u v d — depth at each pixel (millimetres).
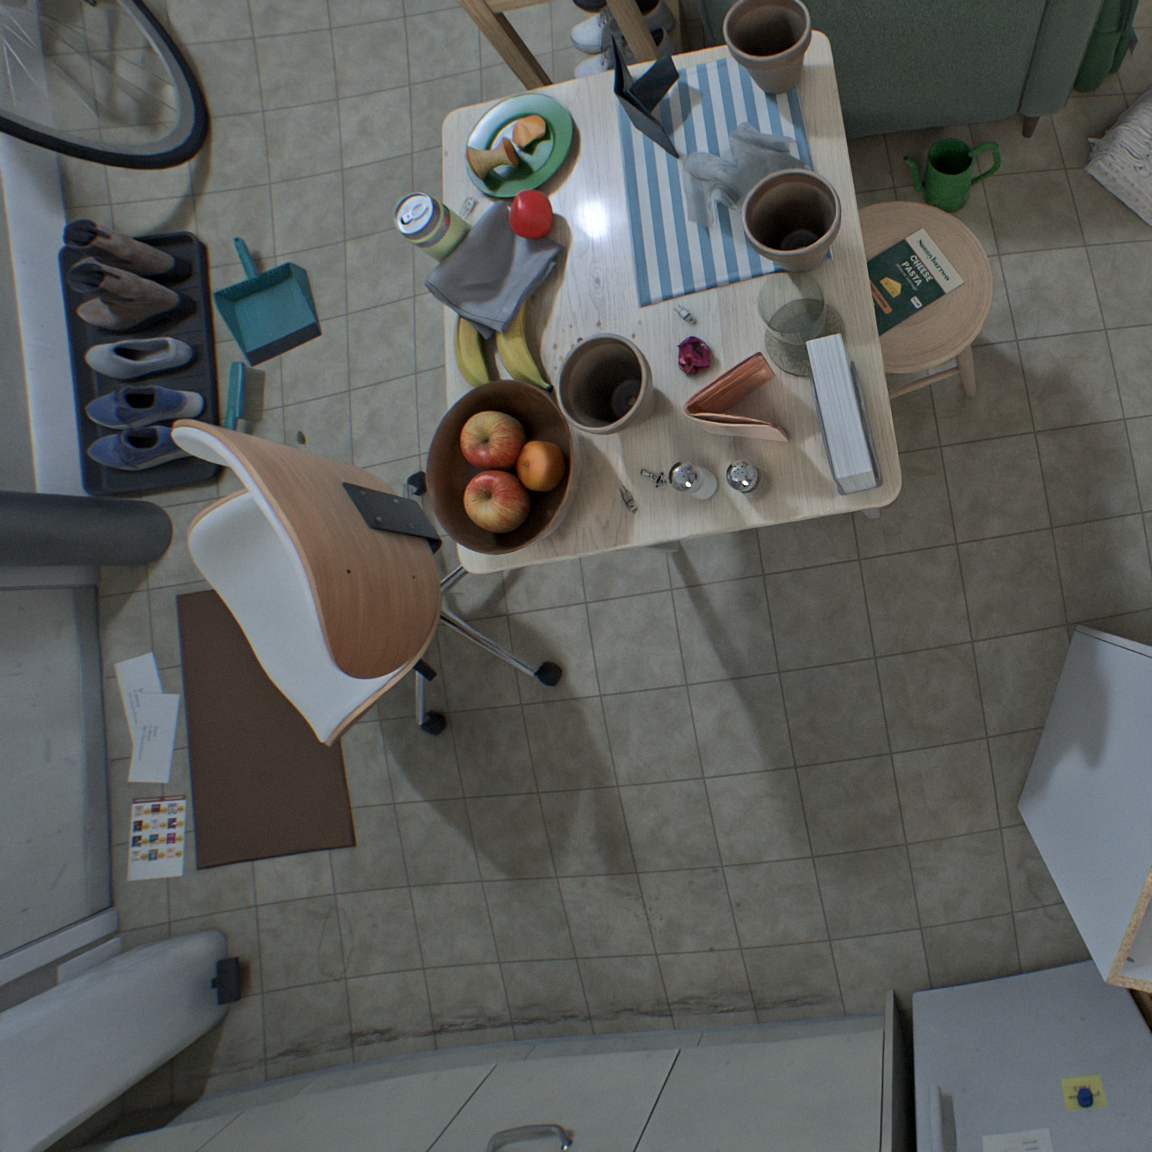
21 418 1438
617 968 1451
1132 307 1544
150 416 1503
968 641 1499
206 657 1491
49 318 1505
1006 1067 1107
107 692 1492
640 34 1010
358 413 1535
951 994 1372
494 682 1494
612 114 807
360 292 1556
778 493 775
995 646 1498
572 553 772
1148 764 900
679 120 804
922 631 1500
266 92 1593
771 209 734
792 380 783
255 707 1483
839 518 1516
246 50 1600
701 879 1466
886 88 1245
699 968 1451
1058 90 1311
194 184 1576
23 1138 1126
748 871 1467
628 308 790
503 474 707
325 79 1595
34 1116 1145
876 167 1567
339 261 1561
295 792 1469
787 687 1493
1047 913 1459
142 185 1576
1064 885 1034
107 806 1471
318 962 1449
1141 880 791
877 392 782
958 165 1512
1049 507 1516
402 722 1487
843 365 654
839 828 1474
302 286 1528
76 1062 1205
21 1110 1130
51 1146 1318
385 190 1573
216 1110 1380
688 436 780
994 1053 1152
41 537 1299
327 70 1596
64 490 1474
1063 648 1497
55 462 1468
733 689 1493
